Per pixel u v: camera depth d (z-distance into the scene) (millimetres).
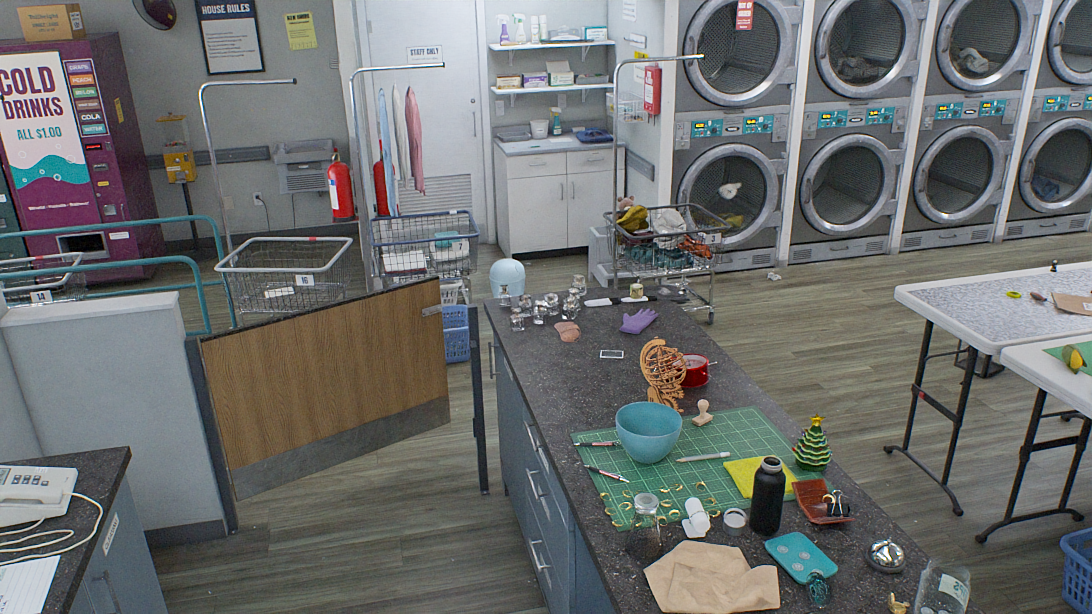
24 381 2896
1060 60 5772
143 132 6371
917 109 5707
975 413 4044
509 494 3566
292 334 3243
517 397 2895
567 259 6306
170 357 2983
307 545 3290
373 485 3659
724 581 1751
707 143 5485
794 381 4413
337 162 5167
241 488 3335
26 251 5741
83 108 5439
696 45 5160
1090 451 3700
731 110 5414
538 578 2910
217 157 6555
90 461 2316
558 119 6295
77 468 2284
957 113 5772
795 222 5889
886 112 5675
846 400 4208
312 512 3490
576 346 2863
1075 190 6319
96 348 2907
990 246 6284
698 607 1677
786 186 5724
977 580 2973
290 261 6474
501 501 3522
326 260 6467
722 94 5330
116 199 5728
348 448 3580
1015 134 5989
